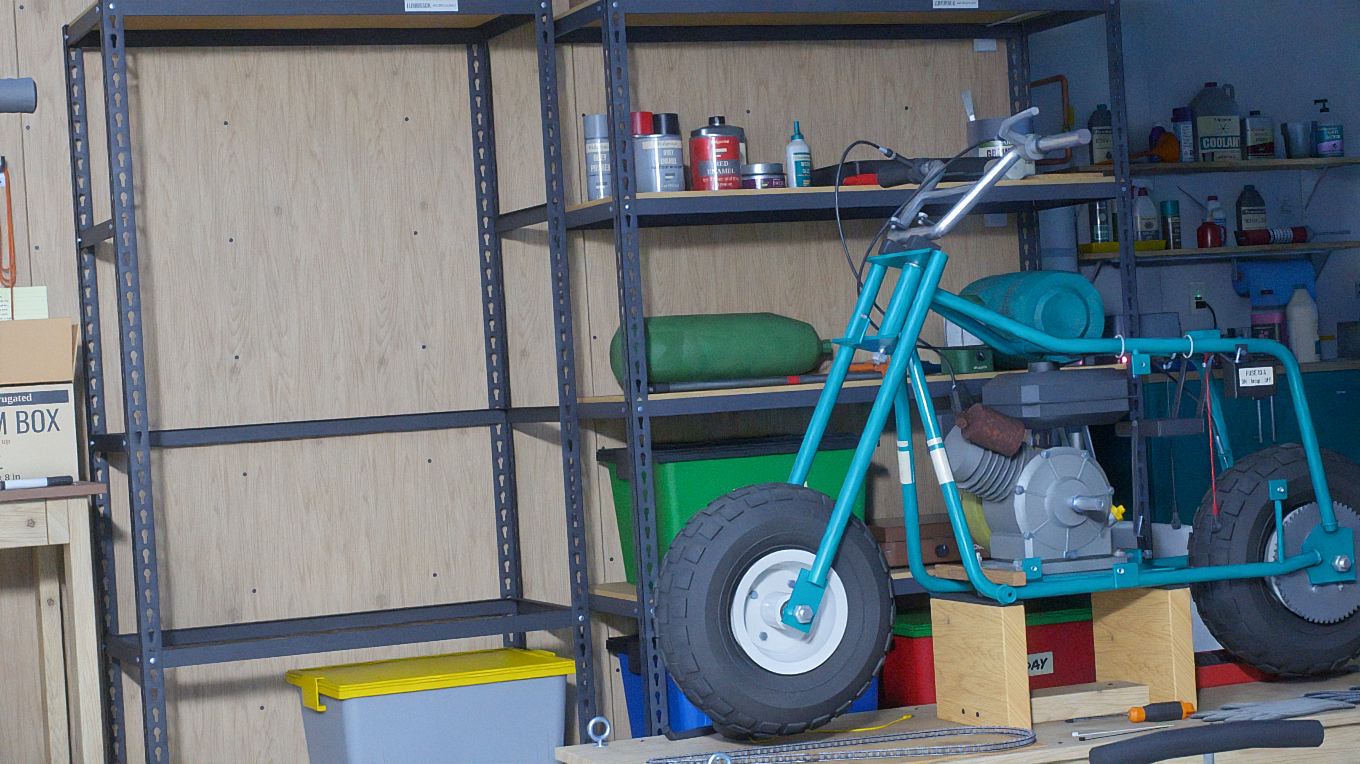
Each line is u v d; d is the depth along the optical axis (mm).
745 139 6009
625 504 5700
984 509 3986
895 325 3816
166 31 5481
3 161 5330
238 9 5088
